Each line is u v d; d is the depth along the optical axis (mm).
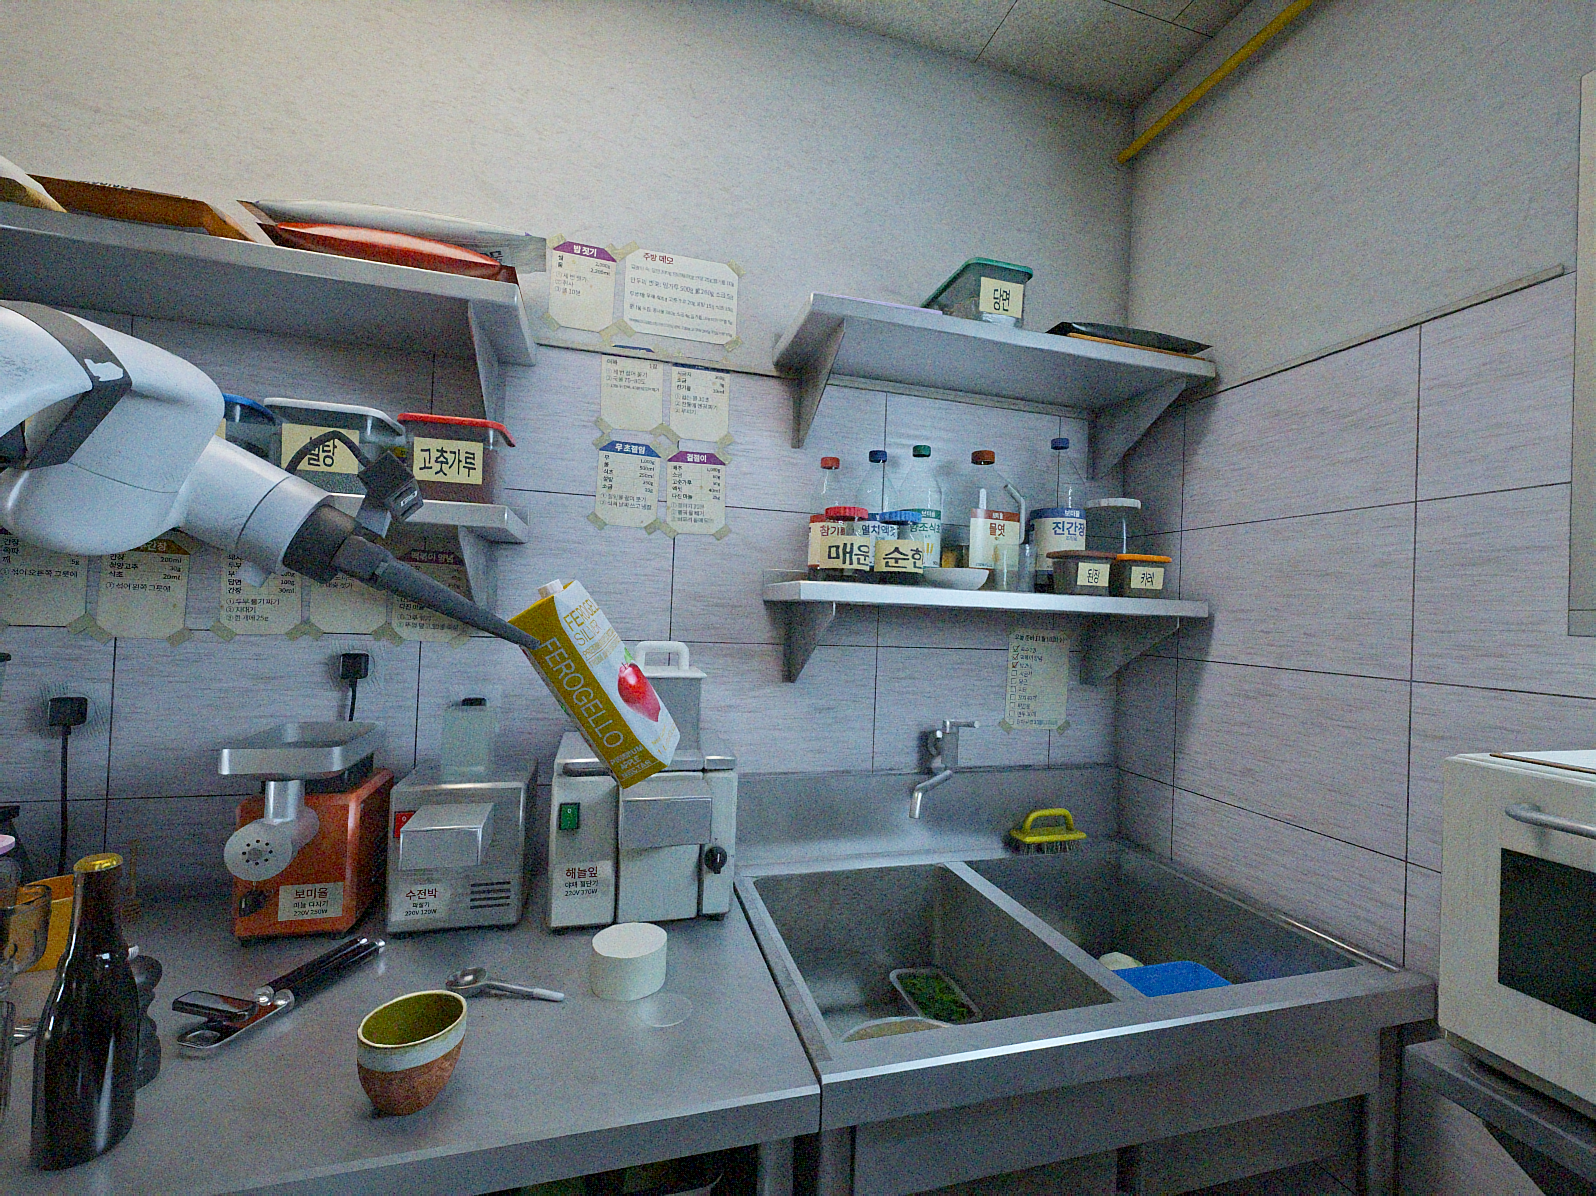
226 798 1027
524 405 1145
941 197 1364
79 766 978
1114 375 1246
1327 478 1061
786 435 1273
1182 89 1370
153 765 1002
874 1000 1234
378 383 1085
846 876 1219
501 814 936
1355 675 1009
